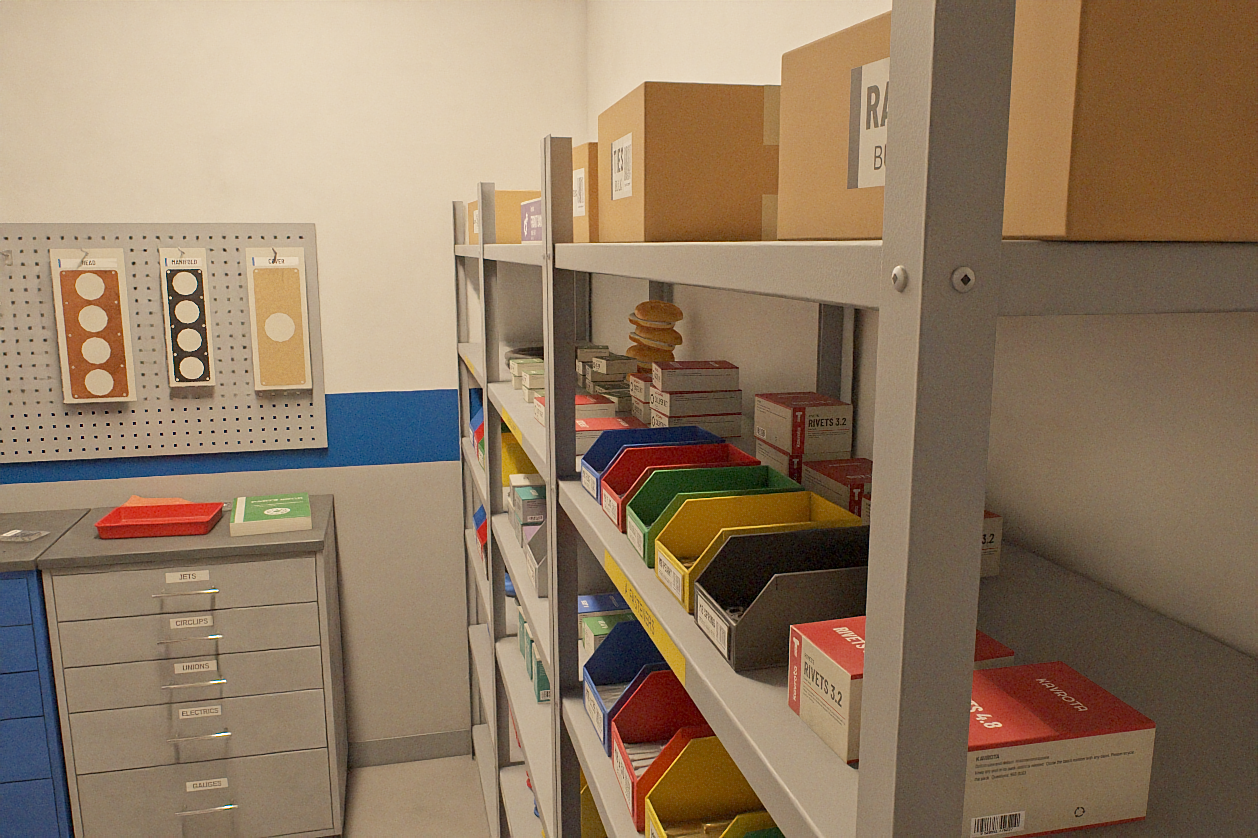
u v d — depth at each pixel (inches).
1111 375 36.44
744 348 74.43
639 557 39.86
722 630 29.72
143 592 104.13
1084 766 20.81
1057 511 39.81
